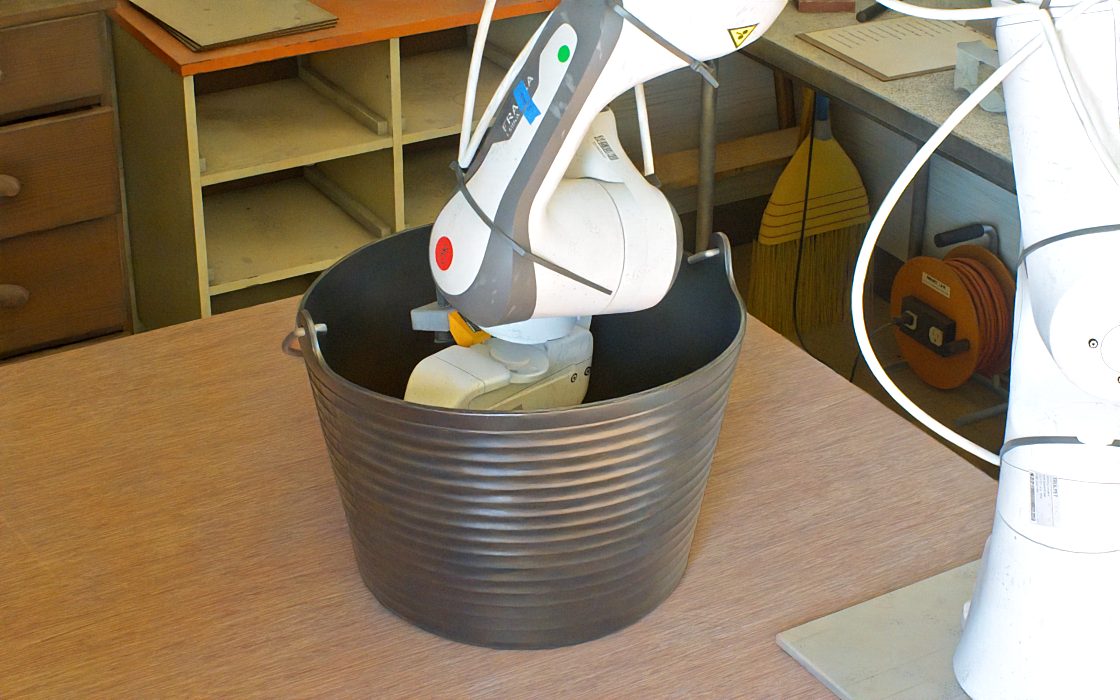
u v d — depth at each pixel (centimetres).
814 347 375.4
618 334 164.7
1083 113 114.3
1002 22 121.5
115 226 294.1
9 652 148.2
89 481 170.3
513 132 131.2
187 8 317.2
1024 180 124.0
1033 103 121.6
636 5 125.6
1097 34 117.6
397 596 149.7
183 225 315.5
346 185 344.3
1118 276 118.2
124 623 151.8
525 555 142.6
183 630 151.1
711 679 146.1
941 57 296.7
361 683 145.5
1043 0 116.3
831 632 149.6
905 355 360.4
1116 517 132.6
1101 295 118.4
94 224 292.2
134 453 174.6
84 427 178.6
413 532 143.9
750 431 178.5
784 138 386.2
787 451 175.4
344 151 318.9
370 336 160.2
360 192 339.5
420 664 147.6
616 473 140.3
